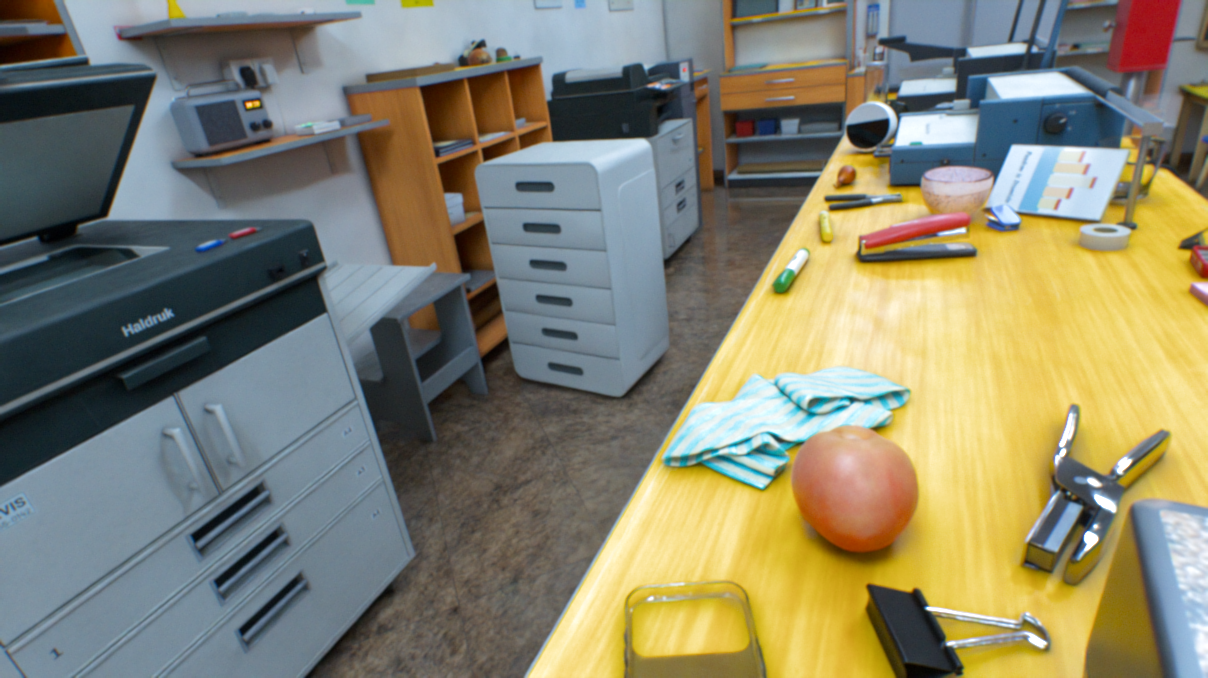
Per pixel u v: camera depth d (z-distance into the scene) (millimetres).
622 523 473
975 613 369
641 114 3241
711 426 542
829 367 639
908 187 1195
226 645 1194
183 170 1843
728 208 4574
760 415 557
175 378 1075
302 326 1297
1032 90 1161
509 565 1683
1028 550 389
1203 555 226
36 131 1103
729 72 4761
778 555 427
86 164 1261
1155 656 199
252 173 2035
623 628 390
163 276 1031
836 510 390
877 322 714
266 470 1244
